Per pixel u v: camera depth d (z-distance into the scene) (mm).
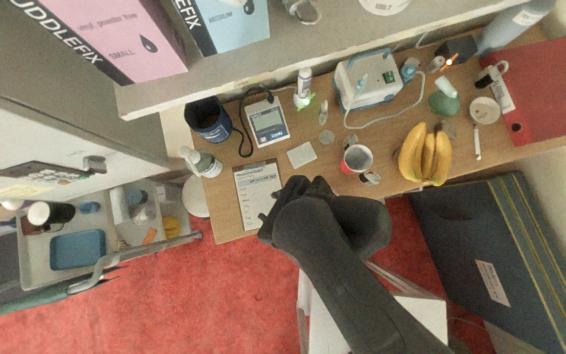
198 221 1553
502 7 339
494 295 1007
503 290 953
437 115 690
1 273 1583
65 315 1511
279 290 1446
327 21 340
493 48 669
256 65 337
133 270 1529
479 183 920
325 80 734
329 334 676
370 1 323
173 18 360
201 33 301
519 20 579
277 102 660
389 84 615
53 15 225
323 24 340
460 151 668
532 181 881
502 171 987
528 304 860
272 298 1441
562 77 640
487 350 1317
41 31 307
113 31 255
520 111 625
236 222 679
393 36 334
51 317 1515
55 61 316
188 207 1162
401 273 1414
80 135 323
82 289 646
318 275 230
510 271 895
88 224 803
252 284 1463
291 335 1399
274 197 588
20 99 254
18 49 268
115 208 1103
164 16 291
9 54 256
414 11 333
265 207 676
